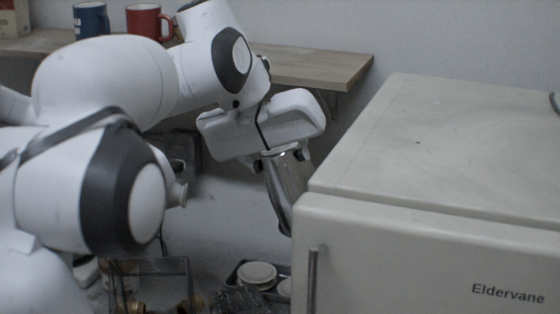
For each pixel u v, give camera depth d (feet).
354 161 2.909
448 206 2.542
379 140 3.136
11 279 1.592
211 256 5.357
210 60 2.810
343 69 4.136
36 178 1.656
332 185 2.700
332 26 4.524
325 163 2.888
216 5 3.017
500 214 2.474
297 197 3.588
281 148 3.568
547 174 2.779
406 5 4.277
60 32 5.221
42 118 1.837
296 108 3.281
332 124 4.819
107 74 1.862
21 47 4.785
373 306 2.600
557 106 3.554
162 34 4.656
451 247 2.371
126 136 1.757
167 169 4.045
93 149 1.699
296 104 3.272
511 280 2.332
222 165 5.311
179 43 4.769
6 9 4.996
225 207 5.466
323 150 4.929
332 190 2.703
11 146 1.717
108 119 1.843
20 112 3.701
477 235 2.339
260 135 3.409
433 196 2.594
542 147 3.065
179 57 2.872
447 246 2.375
